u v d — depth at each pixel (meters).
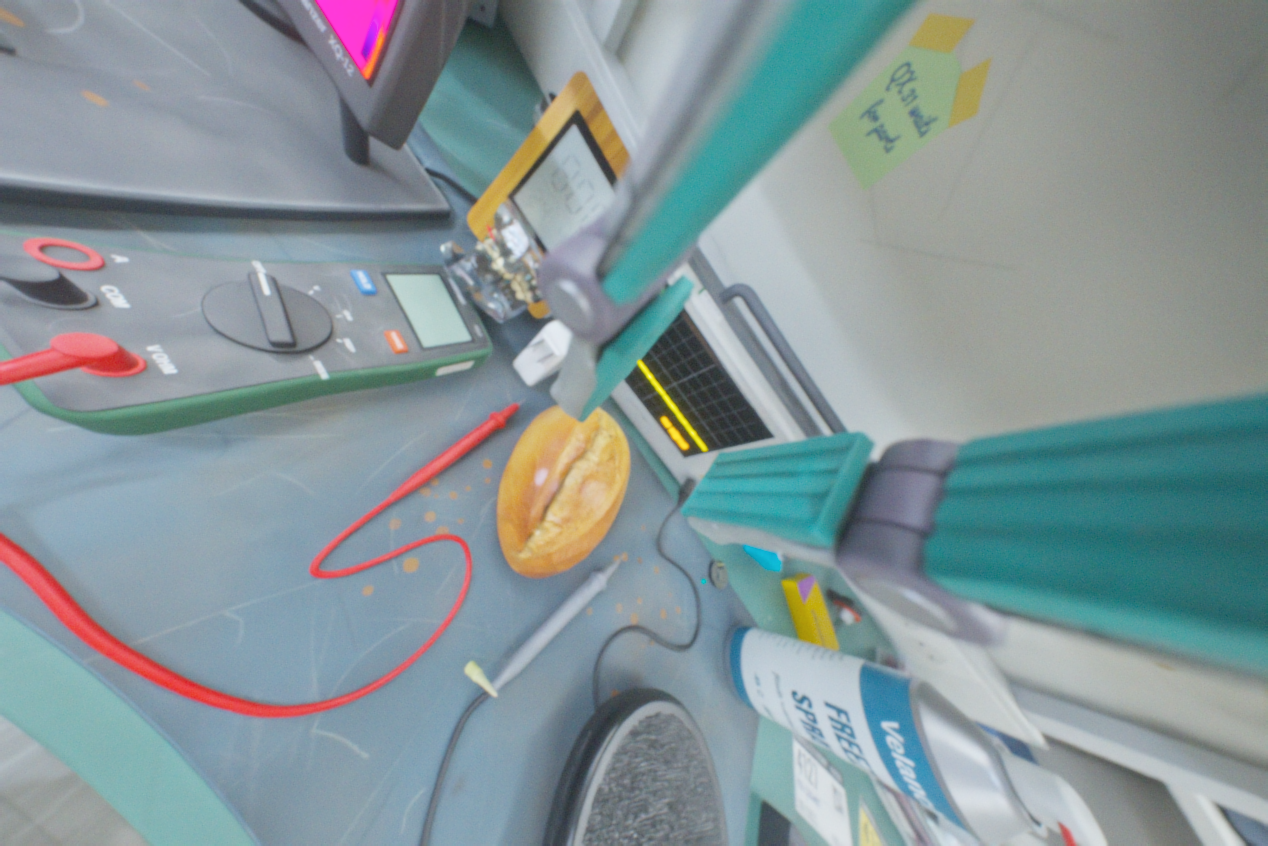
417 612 0.212
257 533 0.186
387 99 0.183
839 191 0.385
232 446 0.191
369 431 0.226
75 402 0.152
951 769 0.236
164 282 0.175
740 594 0.404
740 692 0.333
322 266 0.212
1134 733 0.490
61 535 0.163
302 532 0.195
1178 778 0.473
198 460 0.184
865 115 0.354
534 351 0.273
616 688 0.274
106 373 0.157
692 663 0.327
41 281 0.148
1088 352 0.355
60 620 0.158
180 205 0.205
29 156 0.184
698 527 0.086
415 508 0.227
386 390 0.239
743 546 0.438
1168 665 0.453
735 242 0.464
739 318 0.318
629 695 0.252
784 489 0.064
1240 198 0.298
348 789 0.183
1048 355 0.366
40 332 0.154
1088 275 0.335
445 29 0.173
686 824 0.242
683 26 0.405
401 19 0.168
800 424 0.305
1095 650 0.480
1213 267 0.313
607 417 0.271
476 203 0.340
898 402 0.446
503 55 0.450
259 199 0.223
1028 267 0.346
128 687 0.160
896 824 0.426
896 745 0.250
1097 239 0.325
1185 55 0.286
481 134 0.383
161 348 0.167
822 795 0.377
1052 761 1.690
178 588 0.171
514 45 0.471
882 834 0.412
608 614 0.289
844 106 0.359
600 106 0.262
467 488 0.250
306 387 0.194
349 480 0.212
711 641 0.350
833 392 0.483
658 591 0.328
